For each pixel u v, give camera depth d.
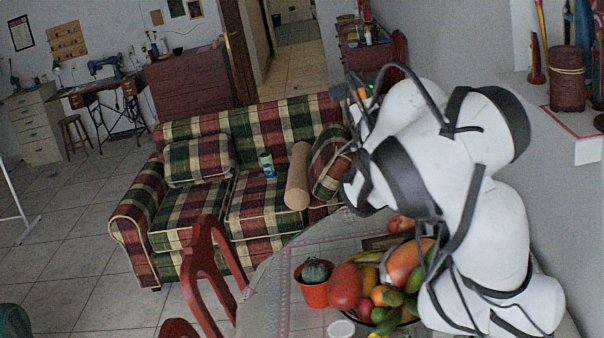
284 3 11.121
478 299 0.676
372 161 0.617
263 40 7.598
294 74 6.870
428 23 2.479
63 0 5.172
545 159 1.274
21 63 5.475
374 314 1.120
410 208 0.593
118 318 2.733
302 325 1.341
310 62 7.329
